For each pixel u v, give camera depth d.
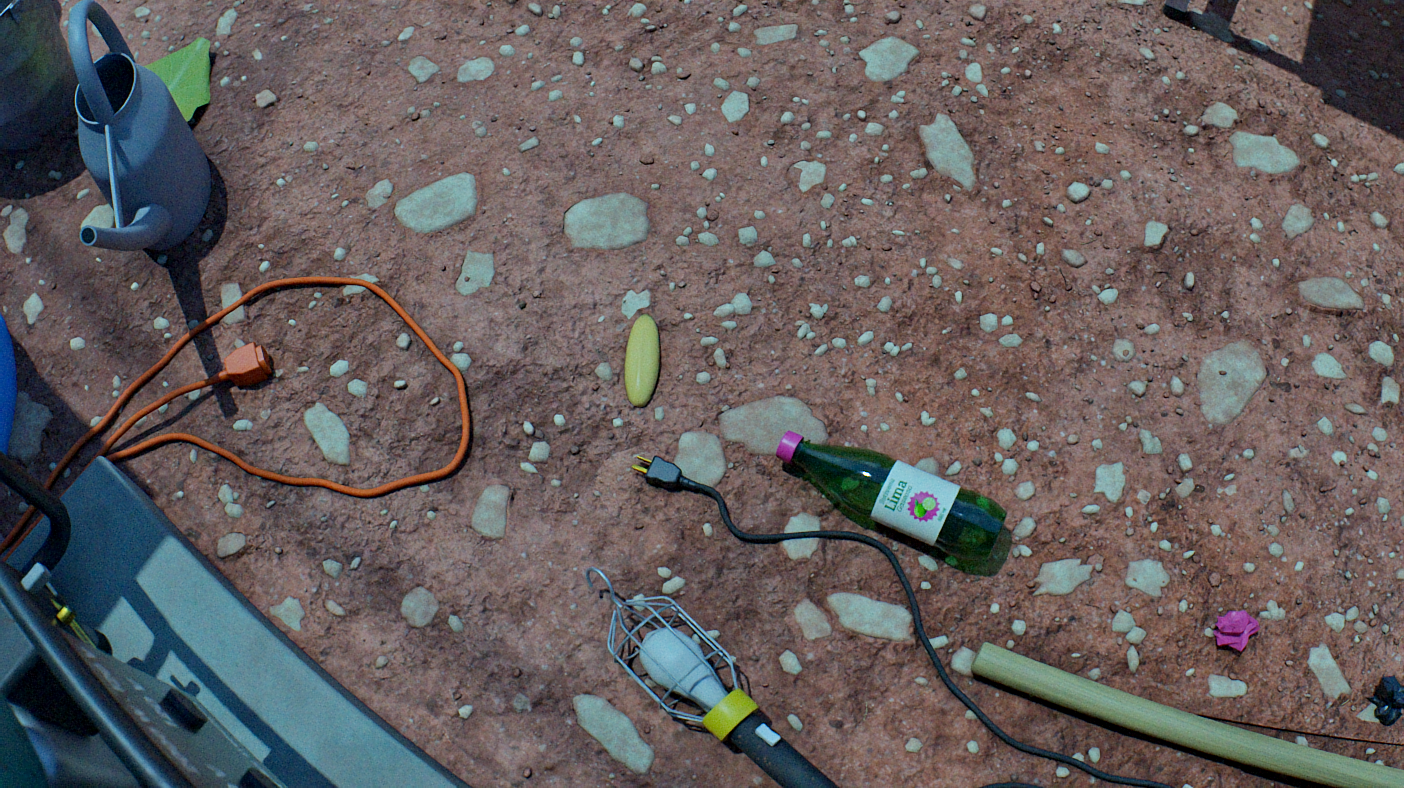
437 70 1.322
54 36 1.153
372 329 1.023
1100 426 0.988
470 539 0.856
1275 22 1.507
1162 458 0.958
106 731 0.317
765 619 0.827
